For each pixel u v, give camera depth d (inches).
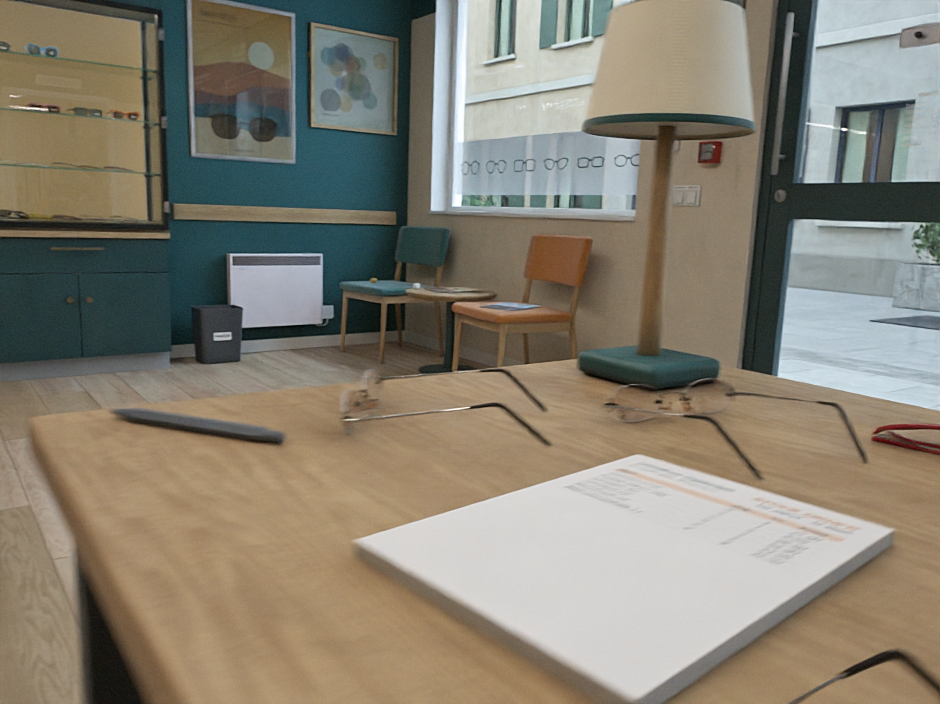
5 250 147.12
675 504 15.58
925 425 20.84
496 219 180.24
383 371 175.14
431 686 9.82
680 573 12.53
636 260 146.36
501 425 22.19
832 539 14.12
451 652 10.60
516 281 175.96
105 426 20.68
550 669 10.16
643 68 25.45
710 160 129.11
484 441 20.56
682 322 138.64
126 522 14.52
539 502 15.43
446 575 12.16
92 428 20.45
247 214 185.87
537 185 176.91
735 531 14.32
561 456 19.50
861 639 11.31
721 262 131.02
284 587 12.25
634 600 11.58
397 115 205.40
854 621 11.83
